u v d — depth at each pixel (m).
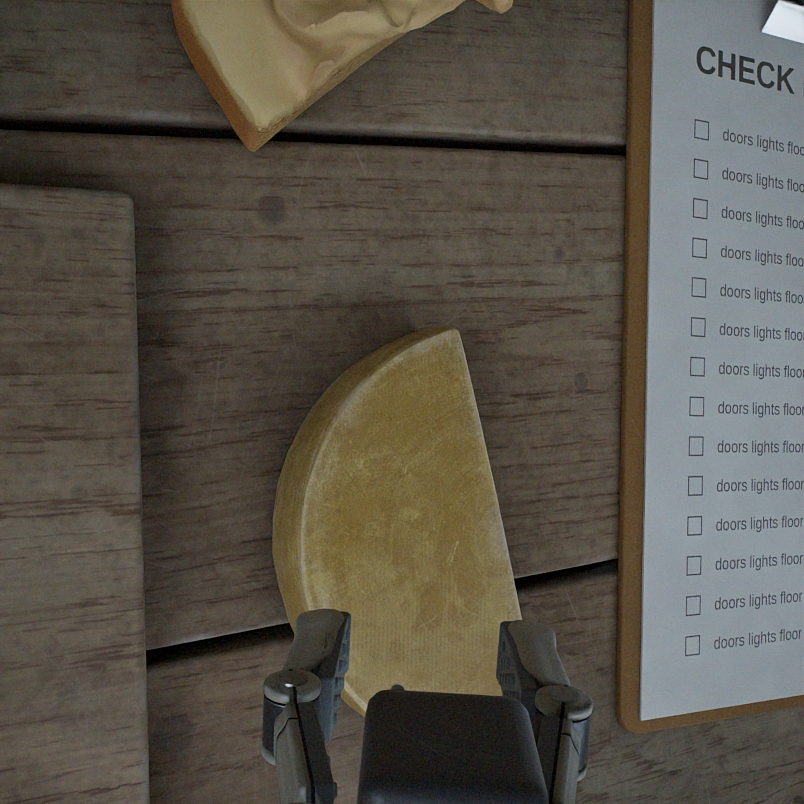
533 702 0.203
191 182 0.289
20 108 0.268
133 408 0.263
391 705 0.131
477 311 0.333
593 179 0.356
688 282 0.371
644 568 0.360
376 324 0.316
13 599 0.249
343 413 0.281
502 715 0.130
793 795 0.401
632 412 0.360
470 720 0.128
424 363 0.292
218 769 0.292
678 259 0.368
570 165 0.351
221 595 0.292
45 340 0.253
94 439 0.258
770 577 0.389
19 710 0.250
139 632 0.264
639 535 0.361
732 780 0.386
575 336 0.352
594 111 0.356
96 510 0.259
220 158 0.293
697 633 0.372
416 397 0.291
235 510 0.294
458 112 0.330
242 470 0.295
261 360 0.298
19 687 0.250
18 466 0.250
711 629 0.375
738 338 0.382
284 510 0.285
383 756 0.118
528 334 0.343
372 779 0.114
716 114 0.377
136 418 0.264
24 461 0.251
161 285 0.285
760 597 0.387
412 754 0.119
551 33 0.348
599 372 0.357
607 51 0.359
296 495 0.280
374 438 0.285
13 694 0.249
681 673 0.368
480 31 0.334
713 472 0.376
